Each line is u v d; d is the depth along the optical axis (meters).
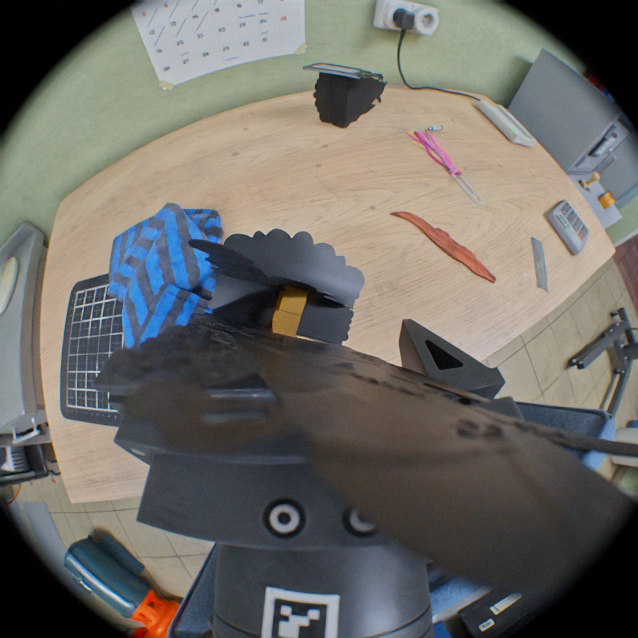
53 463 0.722
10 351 0.247
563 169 0.429
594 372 0.979
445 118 0.396
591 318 1.080
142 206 0.312
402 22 0.228
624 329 0.909
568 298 1.111
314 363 0.052
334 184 0.319
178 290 0.224
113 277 0.248
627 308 1.123
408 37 0.299
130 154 0.357
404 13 0.207
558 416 0.151
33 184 0.248
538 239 0.311
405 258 0.288
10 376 0.234
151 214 0.306
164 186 0.322
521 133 0.391
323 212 0.304
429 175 0.333
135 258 0.244
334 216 0.303
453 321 0.268
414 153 0.347
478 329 0.266
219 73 0.299
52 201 0.318
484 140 0.382
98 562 0.497
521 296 0.280
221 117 0.377
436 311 0.271
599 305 1.111
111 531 0.711
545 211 0.333
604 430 0.099
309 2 0.201
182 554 0.726
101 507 0.747
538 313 0.274
